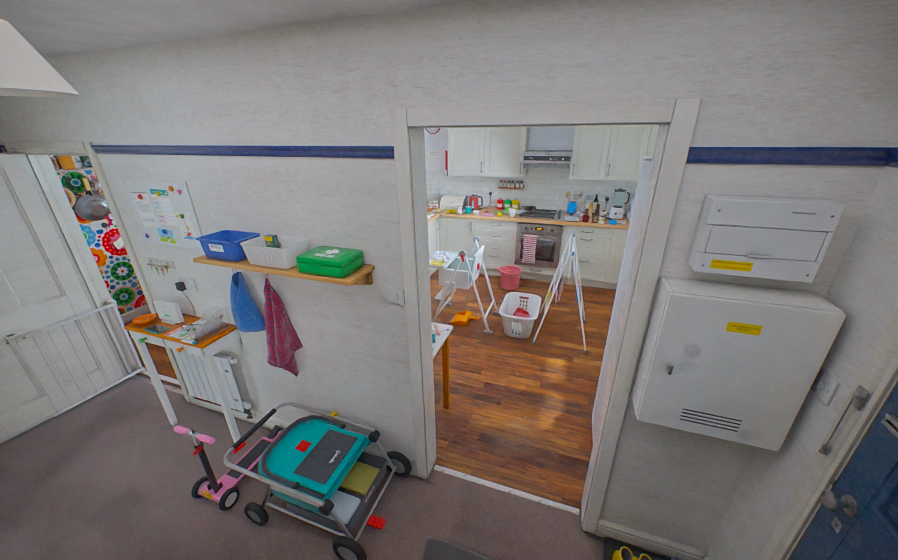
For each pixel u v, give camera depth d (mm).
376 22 1262
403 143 1381
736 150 1040
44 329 2469
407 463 2080
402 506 1982
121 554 1771
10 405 2425
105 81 1809
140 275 2333
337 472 1797
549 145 4703
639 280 1277
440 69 1249
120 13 1214
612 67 1082
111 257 3752
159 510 1976
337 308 1864
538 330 3383
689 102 1038
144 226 2132
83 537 1848
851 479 946
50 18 1258
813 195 1036
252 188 1749
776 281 1150
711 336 1130
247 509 1858
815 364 1060
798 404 1120
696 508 1583
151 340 2164
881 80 905
